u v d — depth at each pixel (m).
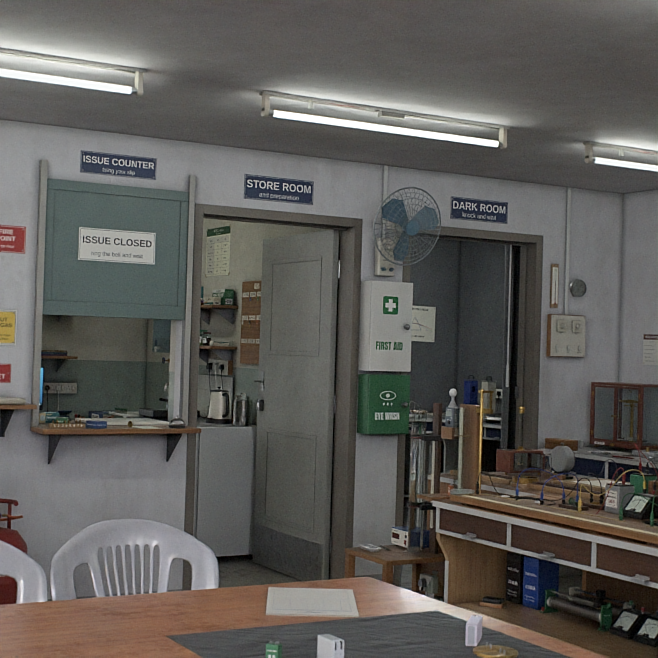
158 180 6.225
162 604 2.817
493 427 9.707
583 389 7.628
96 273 6.042
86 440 6.037
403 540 5.431
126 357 9.664
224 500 7.681
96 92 5.128
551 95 4.914
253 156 6.493
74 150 6.007
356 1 3.672
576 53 4.221
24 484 5.883
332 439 6.915
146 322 9.747
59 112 5.603
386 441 6.906
